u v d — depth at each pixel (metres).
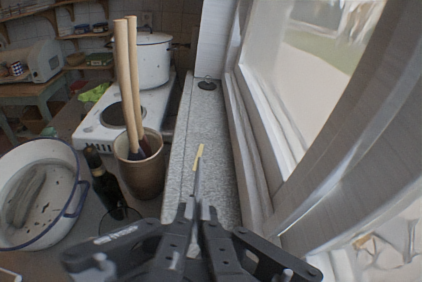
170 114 0.772
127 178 0.397
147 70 0.657
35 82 1.009
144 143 0.418
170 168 0.337
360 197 0.110
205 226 0.107
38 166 0.411
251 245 0.093
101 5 1.005
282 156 0.265
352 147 0.105
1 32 0.846
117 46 0.221
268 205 0.247
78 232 0.369
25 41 1.032
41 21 0.961
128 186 0.420
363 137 0.097
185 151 0.374
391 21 0.077
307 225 0.168
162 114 0.636
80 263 0.058
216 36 0.543
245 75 0.474
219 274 0.062
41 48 0.905
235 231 0.106
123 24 0.203
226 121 0.471
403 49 0.062
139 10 1.082
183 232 0.097
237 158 0.349
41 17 0.938
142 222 0.099
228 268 0.068
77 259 0.058
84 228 0.381
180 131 0.415
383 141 0.095
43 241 0.273
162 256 0.069
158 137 0.431
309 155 0.181
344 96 0.134
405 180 0.076
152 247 0.097
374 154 0.102
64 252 0.059
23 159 0.403
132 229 0.090
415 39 0.053
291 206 0.171
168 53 0.689
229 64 0.584
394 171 0.085
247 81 0.445
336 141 0.120
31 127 1.257
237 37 0.519
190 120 0.450
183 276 0.066
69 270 0.055
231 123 0.426
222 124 0.459
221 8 0.479
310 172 0.148
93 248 0.068
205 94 0.557
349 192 0.122
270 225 0.210
